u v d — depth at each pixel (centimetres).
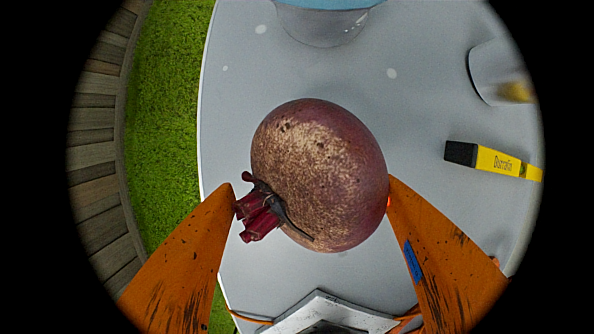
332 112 7.7
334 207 7.1
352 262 16.0
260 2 13.5
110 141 74.3
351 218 7.1
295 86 14.4
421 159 14.6
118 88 74.4
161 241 100.3
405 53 13.5
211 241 6.7
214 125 15.1
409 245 6.5
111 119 73.2
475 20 11.7
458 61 13.1
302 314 15.9
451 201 14.8
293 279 16.6
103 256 51.9
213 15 13.8
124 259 73.0
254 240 8.4
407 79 13.8
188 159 91.0
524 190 13.9
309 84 14.3
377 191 7.2
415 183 14.8
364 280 16.3
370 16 13.2
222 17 13.8
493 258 14.8
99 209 60.7
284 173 8.3
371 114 14.4
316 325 15.7
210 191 15.8
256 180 9.5
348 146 6.9
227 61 14.4
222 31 14.0
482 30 11.8
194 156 88.8
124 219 83.4
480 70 10.7
